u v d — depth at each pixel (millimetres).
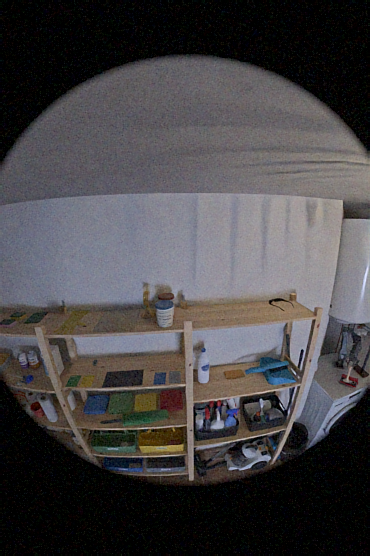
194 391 1234
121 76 203
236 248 1277
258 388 1231
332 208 1287
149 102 275
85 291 1231
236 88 240
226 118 330
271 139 413
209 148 480
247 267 1316
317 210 1278
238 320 1107
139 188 978
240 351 1472
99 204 1120
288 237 1299
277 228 1276
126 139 409
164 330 1016
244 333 1437
